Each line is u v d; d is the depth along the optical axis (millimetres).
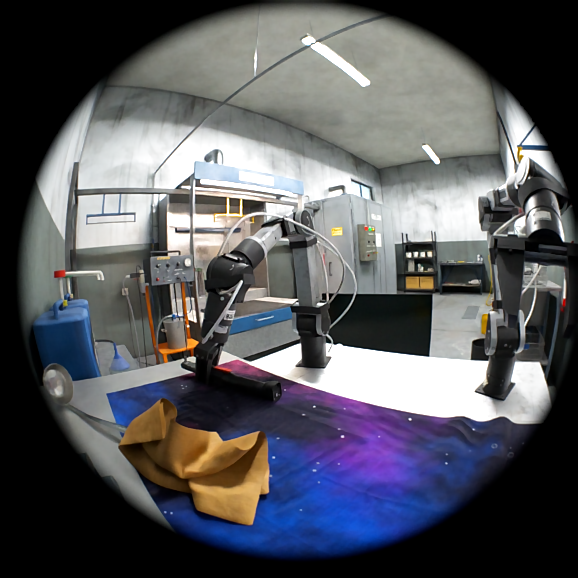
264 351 3269
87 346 557
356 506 170
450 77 2528
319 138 5677
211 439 275
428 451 232
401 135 5270
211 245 3748
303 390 459
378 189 7900
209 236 3717
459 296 5935
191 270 2207
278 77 3121
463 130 4341
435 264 7145
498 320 406
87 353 552
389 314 2576
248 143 4186
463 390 455
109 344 1438
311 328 718
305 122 4833
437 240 7015
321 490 202
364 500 177
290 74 3056
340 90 3555
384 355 760
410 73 2743
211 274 461
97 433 242
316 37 2127
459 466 184
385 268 4933
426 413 324
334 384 604
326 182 5842
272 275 4681
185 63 2296
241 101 3751
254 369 570
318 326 703
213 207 3742
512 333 376
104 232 2542
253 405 406
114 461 196
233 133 3932
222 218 3871
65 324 496
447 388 485
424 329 2382
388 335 2597
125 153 2608
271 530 142
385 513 150
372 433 302
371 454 256
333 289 4360
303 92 3634
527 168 197
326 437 307
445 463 194
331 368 707
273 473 235
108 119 2254
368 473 221
